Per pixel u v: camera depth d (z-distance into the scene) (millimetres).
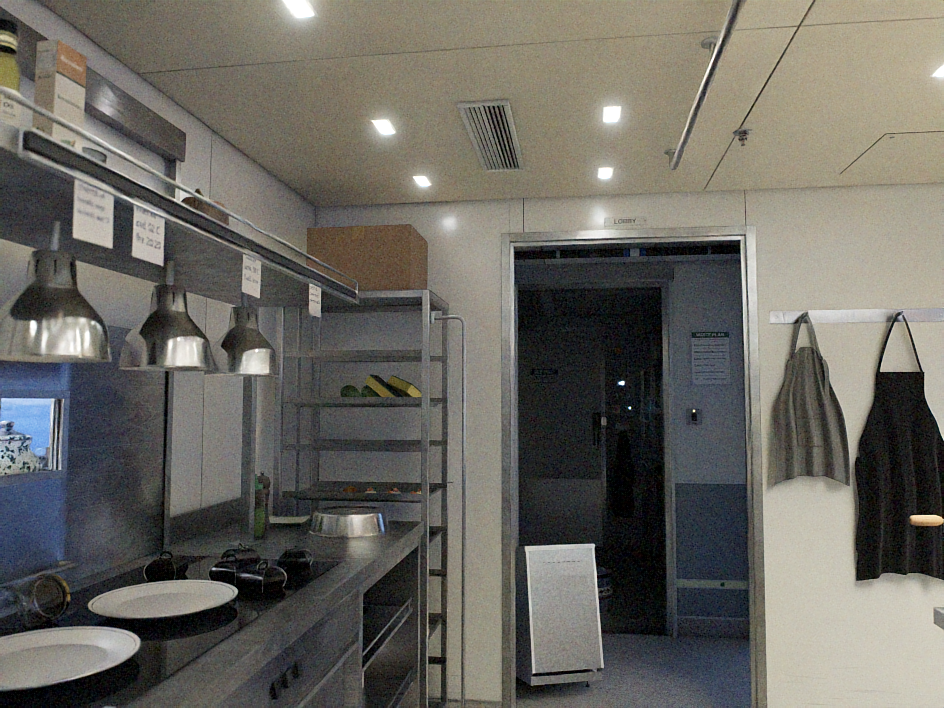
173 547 1949
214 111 2092
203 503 2172
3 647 1095
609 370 6635
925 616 2657
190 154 2116
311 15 1570
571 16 1576
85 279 1657
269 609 1362
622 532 6510
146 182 1897
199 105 2049
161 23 1601
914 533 2650
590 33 1649
